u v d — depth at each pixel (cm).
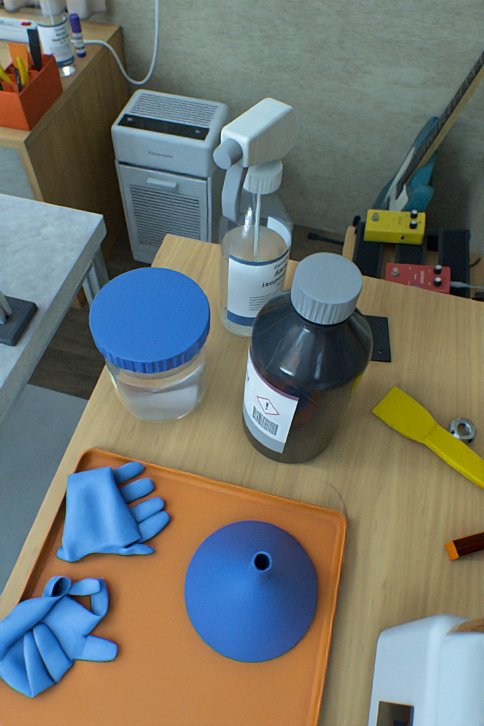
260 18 126.5
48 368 144.8
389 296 60.0
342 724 37.3
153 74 146.2
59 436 109.7
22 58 103.8
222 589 37.7
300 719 37.1
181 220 145.4
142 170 134.1
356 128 145.1
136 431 49.4
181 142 124.2
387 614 41.6
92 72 127.5
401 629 34.5
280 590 37.2
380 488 47.4
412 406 51.5
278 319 35.8
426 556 44.2
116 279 43.9
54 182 122.9
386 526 45.5
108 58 133.9
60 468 47.1
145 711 37.0
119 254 169.3
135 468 46.2
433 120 127.9
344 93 137.5
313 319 32.9
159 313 42.2
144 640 39.6
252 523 43.7
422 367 54.8
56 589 40.9
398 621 41.3
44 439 109.2
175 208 142.5
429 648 28.8
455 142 141.0
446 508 46.6
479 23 115.1
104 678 38.0
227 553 39.5
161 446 48.7
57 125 117.8
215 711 37.2
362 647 40.2
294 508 45.7
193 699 37.6
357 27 122.8
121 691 37.6
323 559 43.5
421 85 130.5
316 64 132.8
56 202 126.1
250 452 48.8
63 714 36.6
